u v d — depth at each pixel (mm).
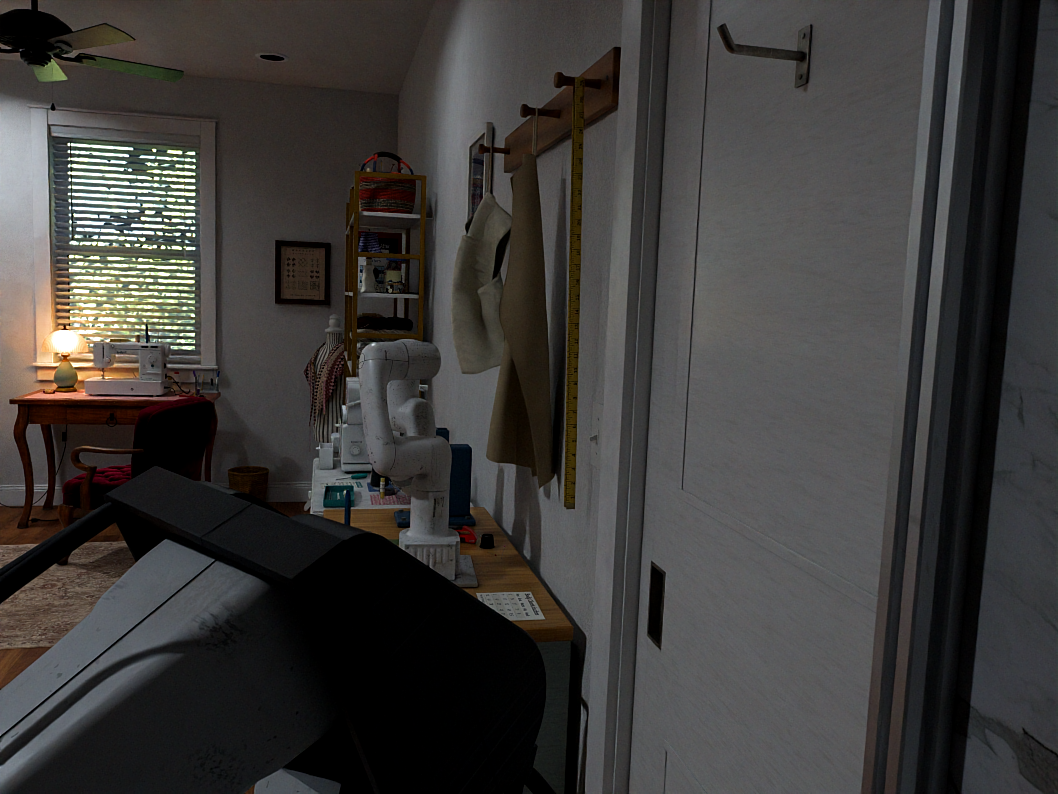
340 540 231
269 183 5662
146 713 215
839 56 866
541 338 1712
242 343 5741
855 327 834
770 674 983
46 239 5392
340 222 5790
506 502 2275
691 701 1191
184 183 5558
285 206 5700
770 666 984
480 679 280
